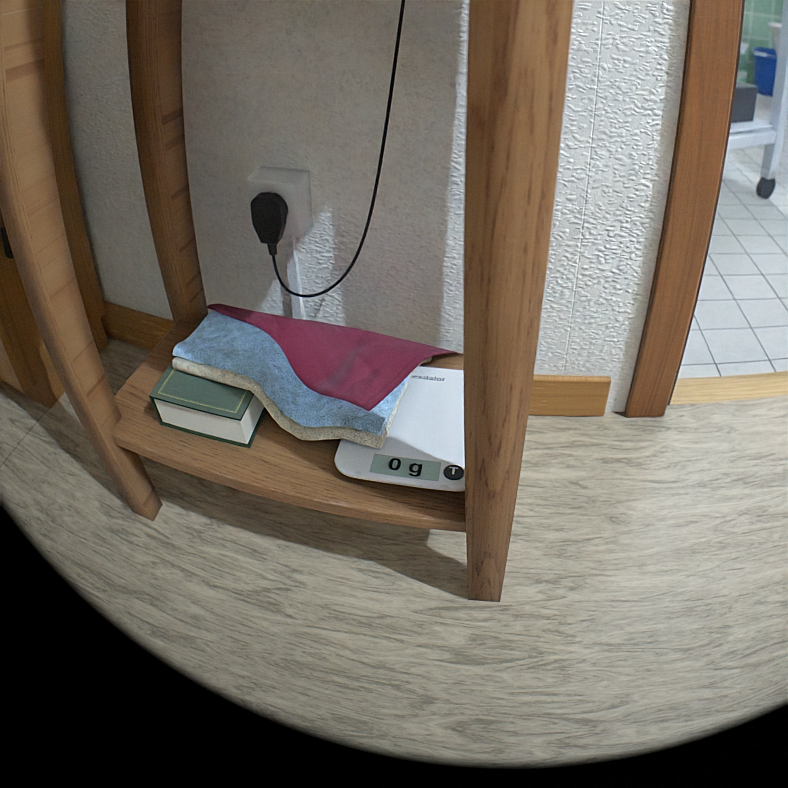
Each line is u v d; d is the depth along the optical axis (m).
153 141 0.543
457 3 0.601
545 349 0.712
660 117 0.628
